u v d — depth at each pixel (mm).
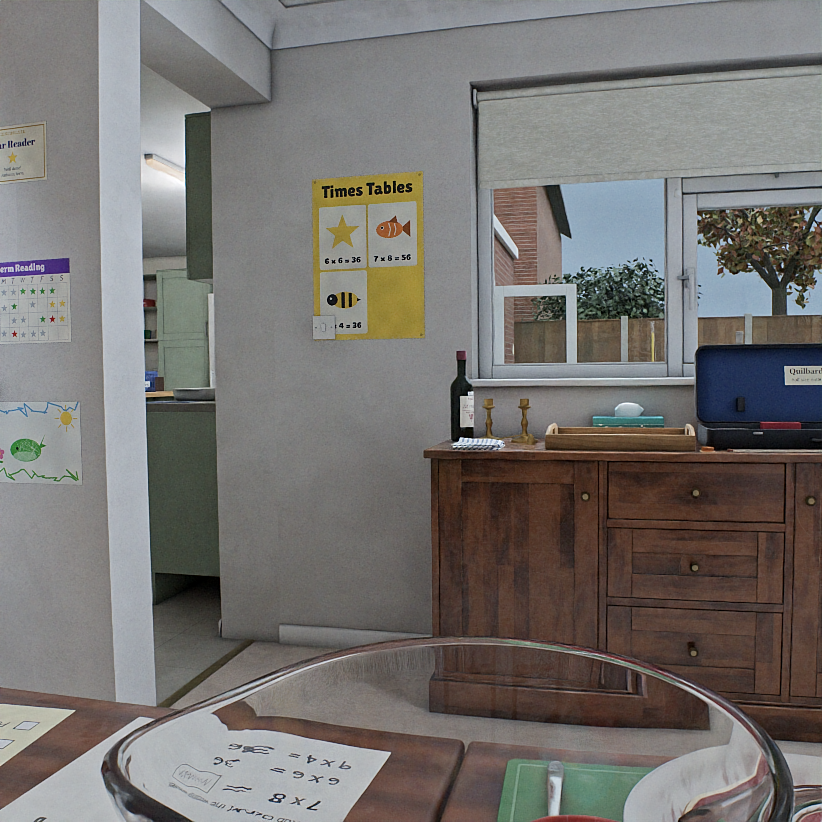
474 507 2285
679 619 2155
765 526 2090
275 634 2959
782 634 2093
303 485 2903
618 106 2613
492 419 2725
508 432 2714
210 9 2407
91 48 1869
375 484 2837
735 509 2107
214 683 2559
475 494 2283
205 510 3371
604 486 2187
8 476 1980
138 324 2045
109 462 1922
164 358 7835
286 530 2928
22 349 1953
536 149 2684
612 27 2567
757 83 2505
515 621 2272
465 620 2307
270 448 2928
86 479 1925
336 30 2780
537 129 2680
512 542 2264
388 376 2806
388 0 2670
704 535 2130
